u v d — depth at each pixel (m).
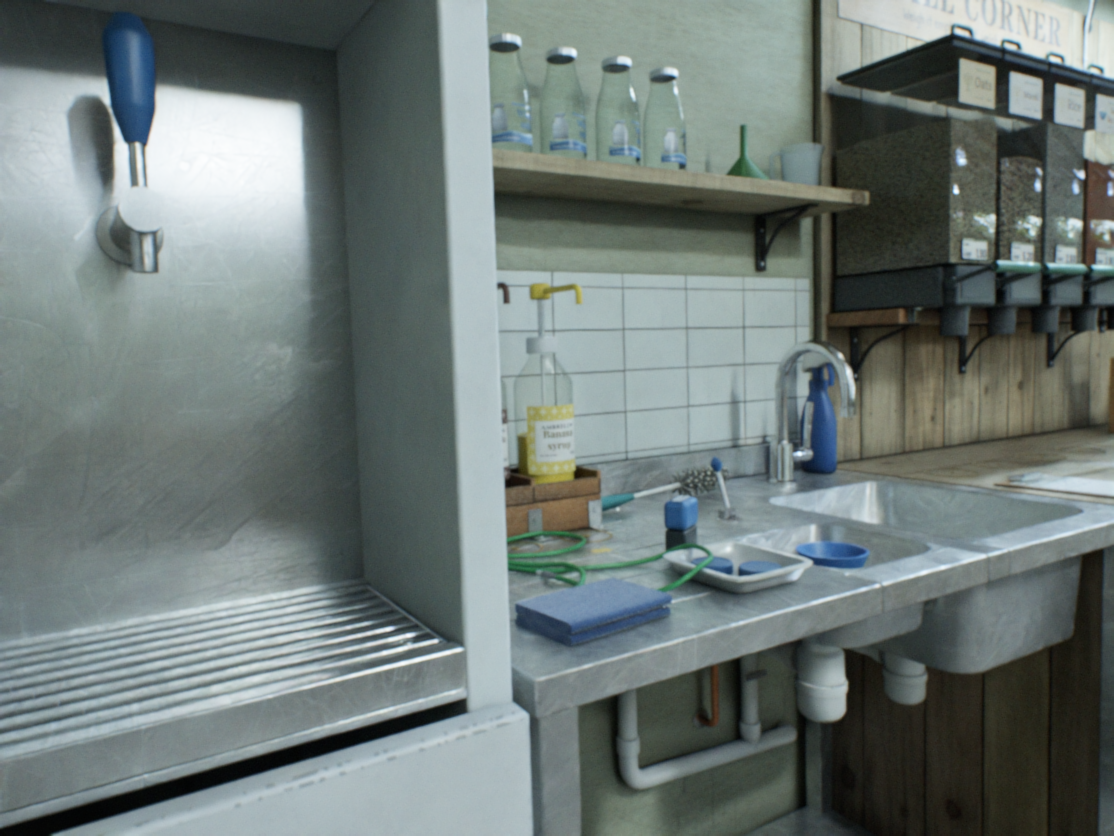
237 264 0.740
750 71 1.593
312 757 1.064
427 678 0.599
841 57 1.691
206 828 0.488
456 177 0.590
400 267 0.674
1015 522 1.314
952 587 0.940
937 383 1.925
